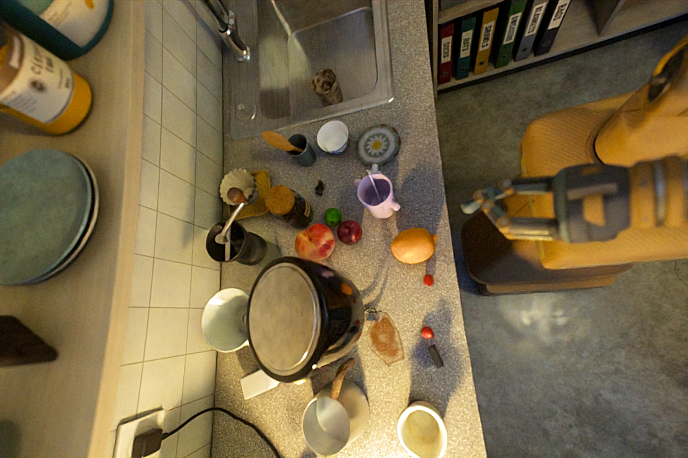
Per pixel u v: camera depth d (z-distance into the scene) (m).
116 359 0.361
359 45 1.064
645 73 1.485
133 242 0.394
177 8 0.839
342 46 1.083
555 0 1.304
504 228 0.341
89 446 0.334
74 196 0.395
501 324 1.434
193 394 0.718
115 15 0.455
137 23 0.453
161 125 0.726
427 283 0.661
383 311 0.702
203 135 0.854
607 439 1.272
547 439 1.318
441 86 1.637
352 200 0.777
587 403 1.306
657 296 1.314
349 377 0.695
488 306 1.463
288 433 0.710
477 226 1.178
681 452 1.220
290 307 0.494
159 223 0.682
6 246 0.403
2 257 0.396
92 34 0.445
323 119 0.845
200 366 0.744
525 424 1.345
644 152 0.487
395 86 0.804
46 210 0.402
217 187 0.878
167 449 0.649
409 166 0.752
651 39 1.508
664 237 0.516
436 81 1.601
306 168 0.833
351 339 0.509
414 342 0.671
